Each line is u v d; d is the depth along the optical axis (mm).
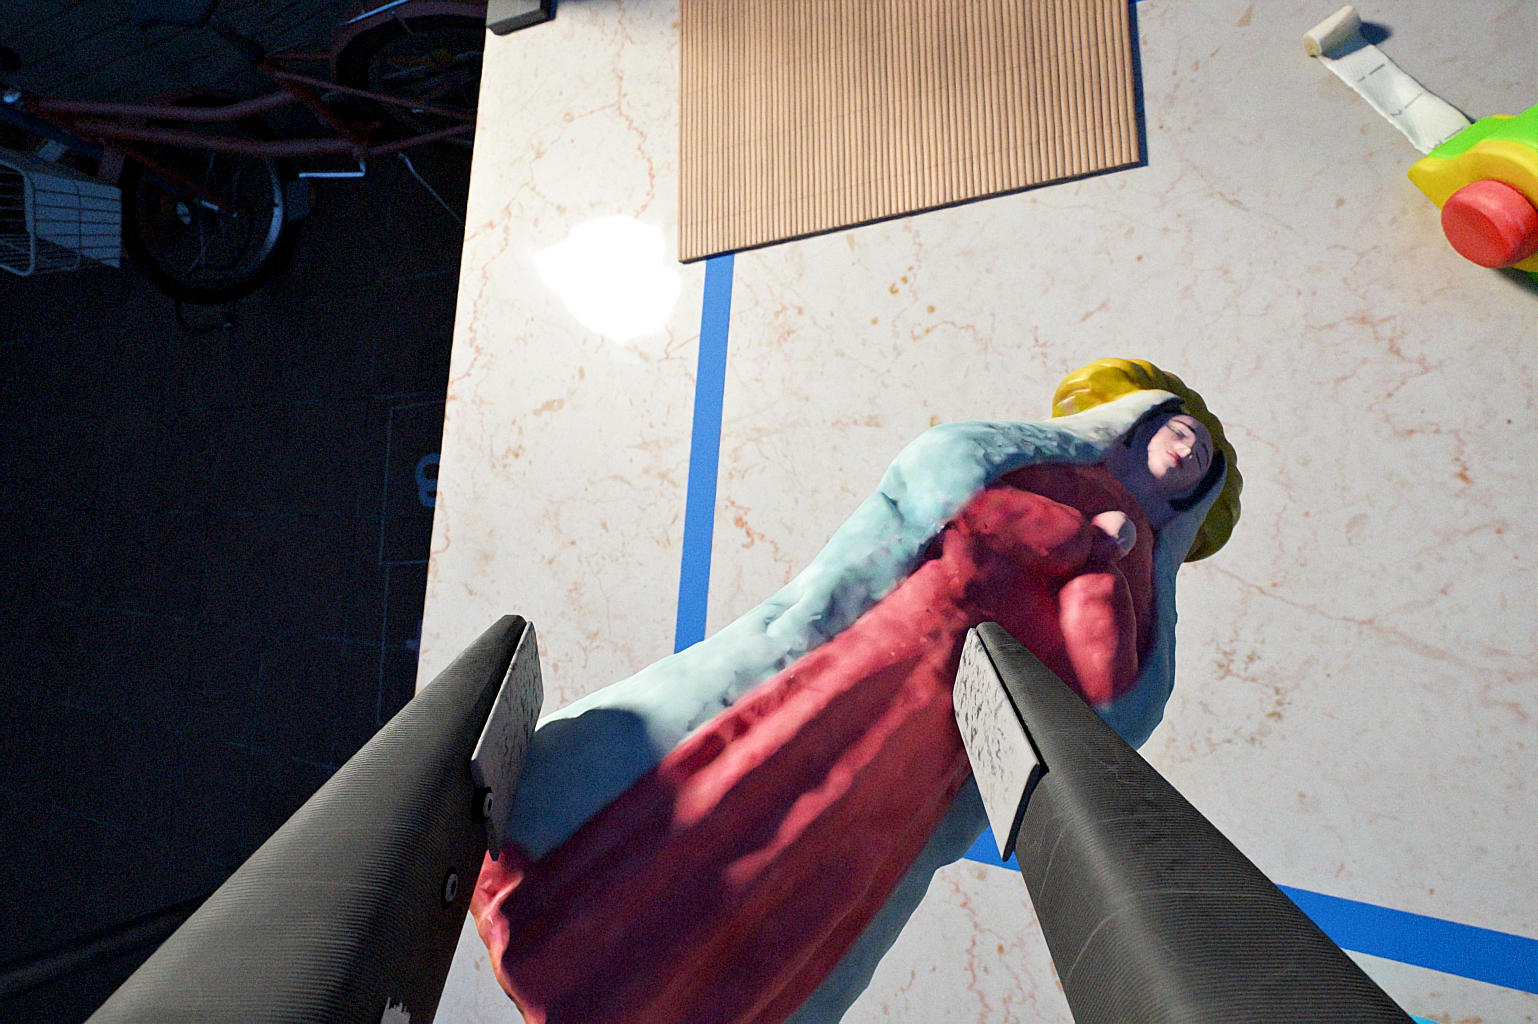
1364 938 337
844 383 470
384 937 70
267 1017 62
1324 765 350
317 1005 63
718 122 526
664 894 98
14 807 2320
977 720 111
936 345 448
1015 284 433
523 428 576
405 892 74
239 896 71
